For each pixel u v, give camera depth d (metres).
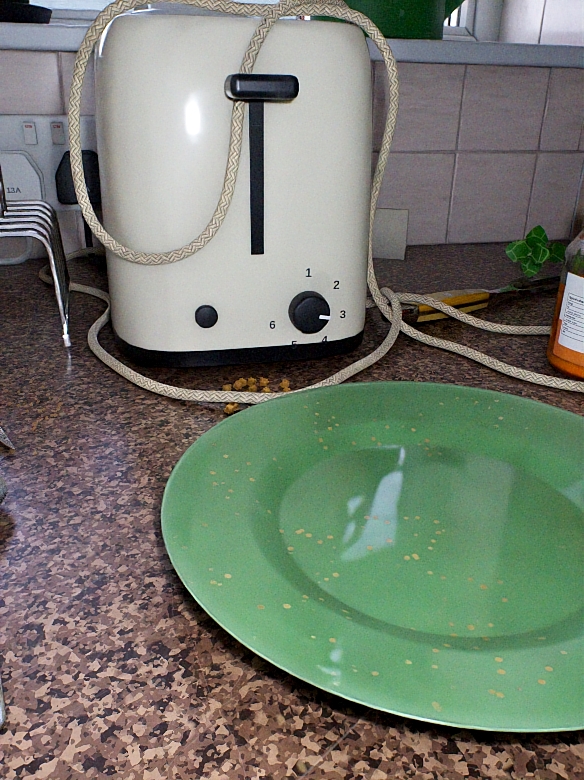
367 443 0.305
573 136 0.741
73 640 0.203
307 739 0.174
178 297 0.371
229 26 0.333
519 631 0.201
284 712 0.181
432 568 0.227
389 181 0.710
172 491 0.245
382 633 0.191
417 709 0.160
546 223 0.776
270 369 0.405
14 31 0.557
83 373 0.394
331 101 0.353
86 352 0.426
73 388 0.374
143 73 0.331
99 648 0.201
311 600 0.202
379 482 0.277
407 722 0.179
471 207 0.745
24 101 0.598
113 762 0.167
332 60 0.347
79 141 0.352
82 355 0.421
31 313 0.497
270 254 0.373
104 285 0.572
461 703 0.163
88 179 0.607
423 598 0.213
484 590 0.217
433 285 0.592
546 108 0.721
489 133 0.716
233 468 0.268
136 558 0.240
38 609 0.215
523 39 0.818
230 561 0.214
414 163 0.709
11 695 0.185
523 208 0.762
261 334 0.390
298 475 0.280
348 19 0.363
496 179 0.739
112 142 0.353
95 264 0.630
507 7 0.845
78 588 0.225
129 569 0.234
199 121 0.339
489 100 0.701
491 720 0.158
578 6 0.718
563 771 0.167
